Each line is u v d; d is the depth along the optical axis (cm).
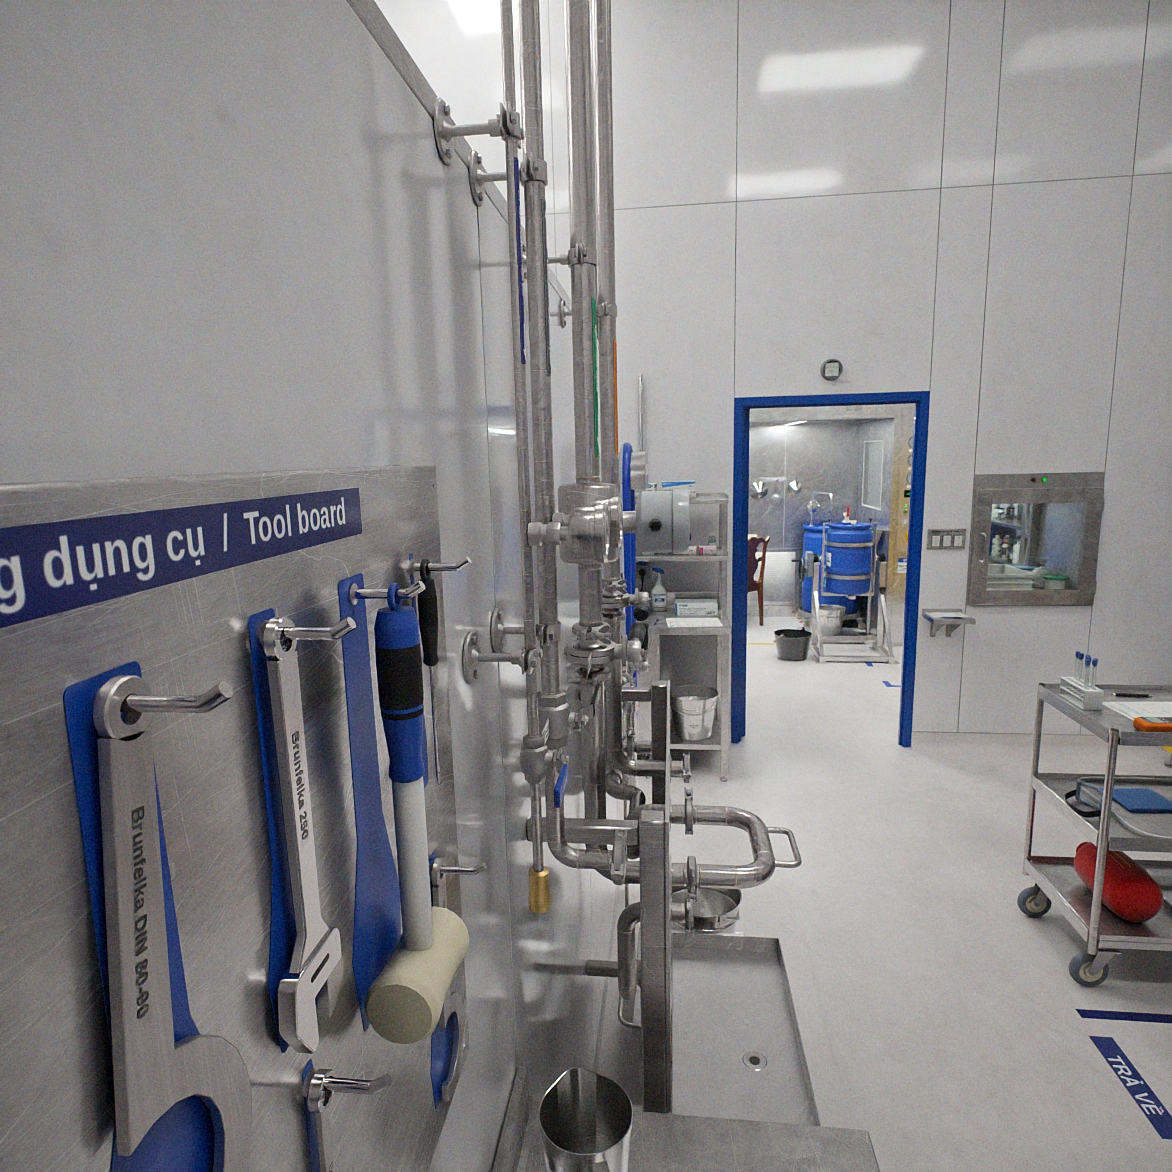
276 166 43.7
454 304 79.5
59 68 28.2
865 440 763.4
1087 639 438.5
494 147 430.9
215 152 37.8
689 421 444.3
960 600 443.4
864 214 413.7
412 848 52.4
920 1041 233.7
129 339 31.7
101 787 27.7
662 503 115.1
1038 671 445.0
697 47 409.4
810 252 420.4
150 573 31.0
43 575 25.7
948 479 432.4
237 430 39.6
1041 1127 203.3
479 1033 88.5
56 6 28.0
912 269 415.6
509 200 75.2
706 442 445.2
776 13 402.0
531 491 122.9
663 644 469.7
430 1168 70.5
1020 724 451.7
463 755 82.3
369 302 57.1
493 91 425.7
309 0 47.8
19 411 26.4
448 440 77.2
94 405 29.8
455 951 56.1
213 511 35.3
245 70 40.5
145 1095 29.3
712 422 442.8
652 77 414.6
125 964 28.2
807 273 422.4
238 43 39.9
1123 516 424.6
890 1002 250.4
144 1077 29.2
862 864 333.7
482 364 91.3
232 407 39.2
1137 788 277.2
